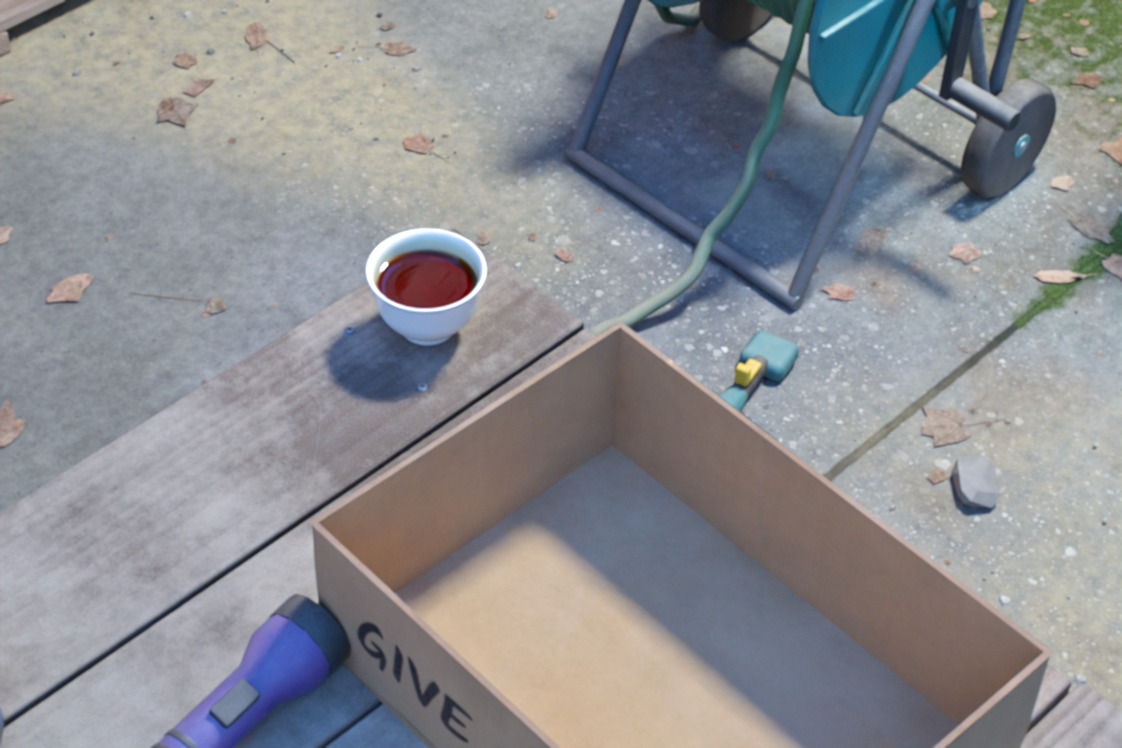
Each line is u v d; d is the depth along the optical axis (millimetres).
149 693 1305
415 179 2866
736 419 1318
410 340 1523
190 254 2752
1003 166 2808
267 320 2670
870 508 2476
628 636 1339
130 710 1296
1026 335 2684
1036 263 2778
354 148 2909
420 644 1210
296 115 2955
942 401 2599
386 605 1221
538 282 2730
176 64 3024
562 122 2959
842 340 2669
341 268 2740
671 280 2739
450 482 1329
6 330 2647
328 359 1509
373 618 1244
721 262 2765
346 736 1286
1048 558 2429
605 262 2760
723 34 3046
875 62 2588
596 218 2820
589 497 1419
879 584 1288
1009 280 2754
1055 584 2403
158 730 1286
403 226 2799
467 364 1509
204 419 1466
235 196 2833
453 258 1524
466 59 3053
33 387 2579
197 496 1417
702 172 2891
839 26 2458
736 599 1362
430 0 3151
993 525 2462
